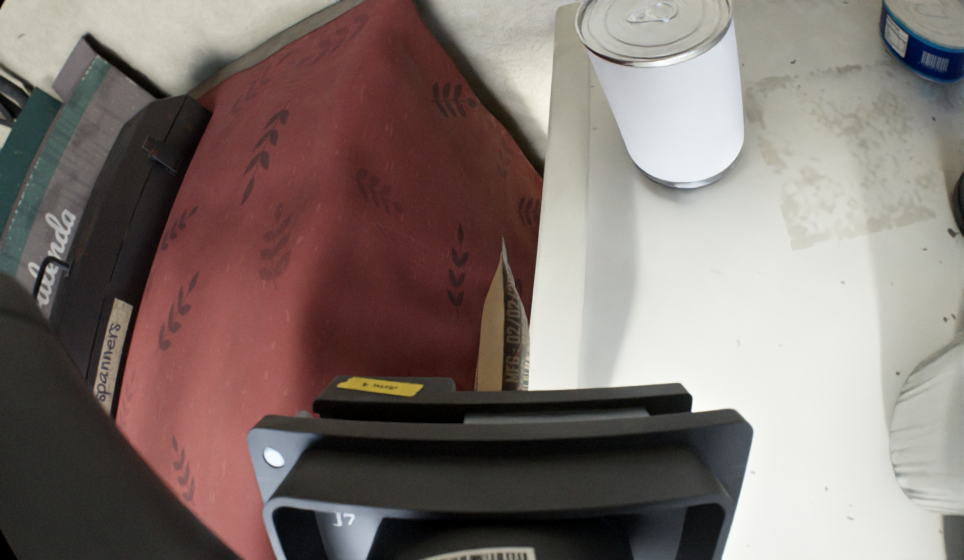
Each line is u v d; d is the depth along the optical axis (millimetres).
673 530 91
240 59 629
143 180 483
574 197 316
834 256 226
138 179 479
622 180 307
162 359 404
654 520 91
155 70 668
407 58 476
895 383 184
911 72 230
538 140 804
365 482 79
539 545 67
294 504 72
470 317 563
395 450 89
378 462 86
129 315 458
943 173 202
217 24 580
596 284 287
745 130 280
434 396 109
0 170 541
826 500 181
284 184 413
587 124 335
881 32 244
